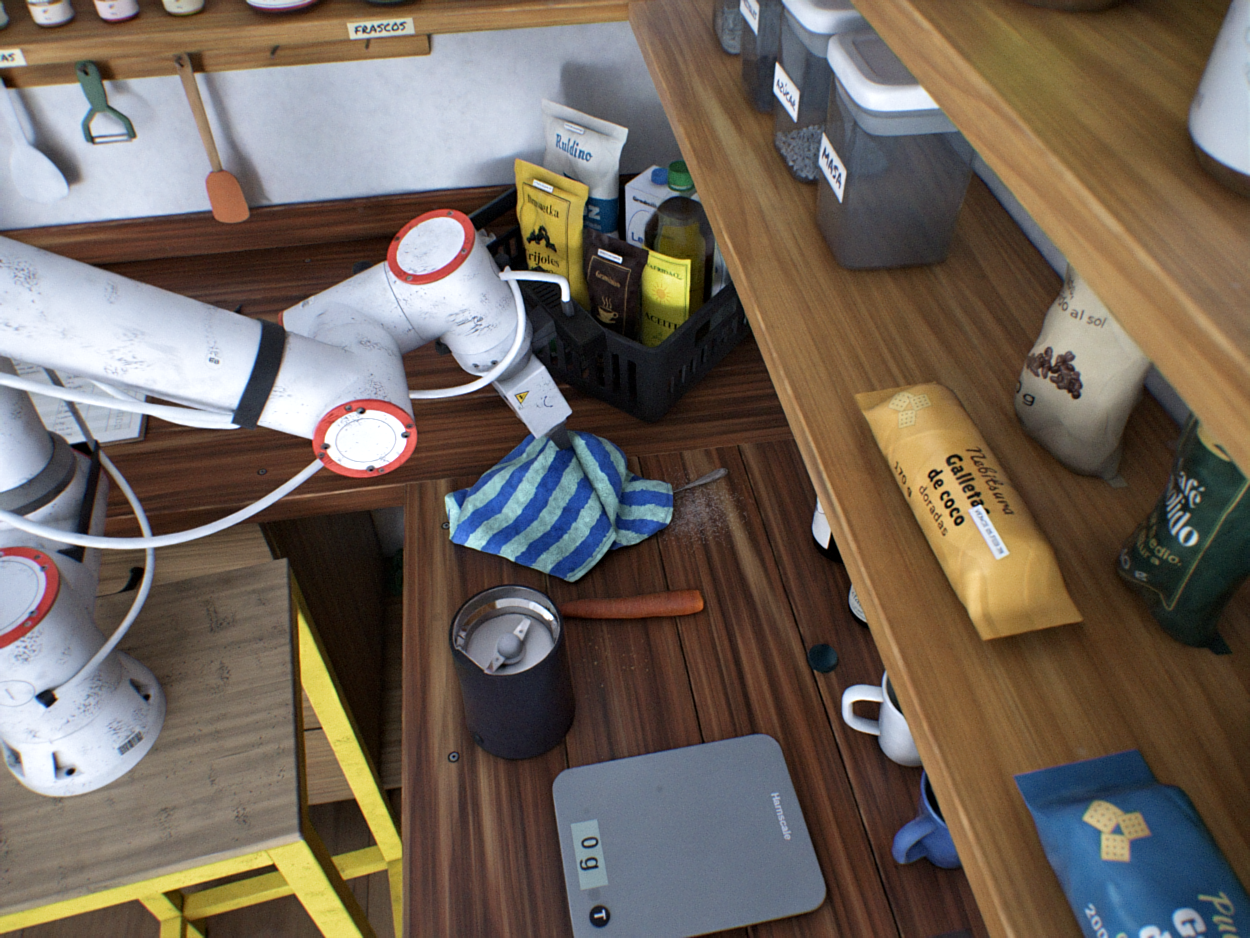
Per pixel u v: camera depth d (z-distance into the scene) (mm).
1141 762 437
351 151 1483
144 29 1103
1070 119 331
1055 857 409
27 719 846
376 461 775
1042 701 490
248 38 1111
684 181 1146
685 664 1019
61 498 894
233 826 893
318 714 1287
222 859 884
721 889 830
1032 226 787
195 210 1509
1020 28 386
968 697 492
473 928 825
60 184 1386
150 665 1016
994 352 685
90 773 905
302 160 1480
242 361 695
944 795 465
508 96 1462
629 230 1352
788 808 880
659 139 1551
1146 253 274
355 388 740
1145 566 502
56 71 1311
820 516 1072
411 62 1402
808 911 818
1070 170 306
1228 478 447
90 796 913
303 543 1422
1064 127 327
